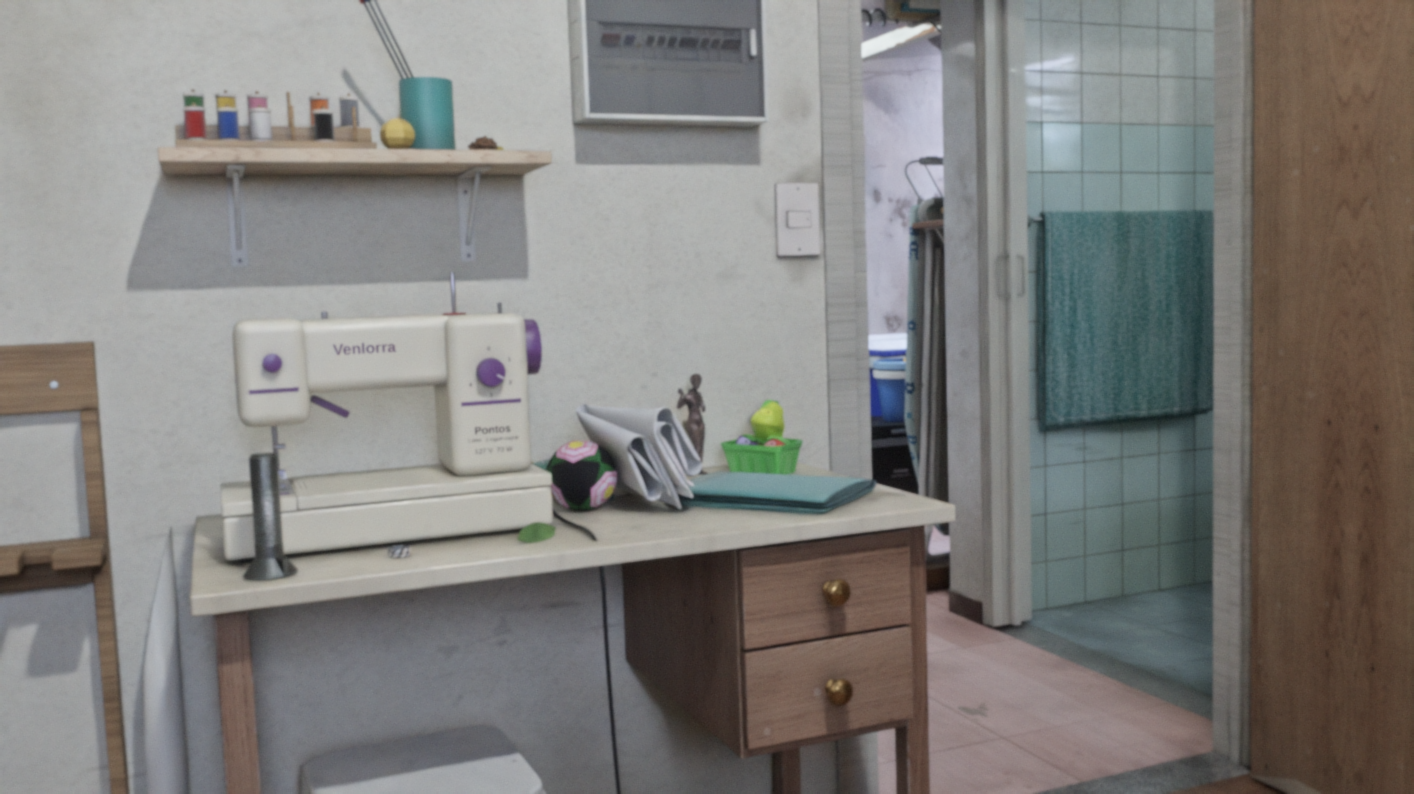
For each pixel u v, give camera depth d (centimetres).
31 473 159.7
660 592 175.7
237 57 165.9
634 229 189.6
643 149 189.3
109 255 161.5
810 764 208.3
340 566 133.1
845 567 153.2
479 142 166.3
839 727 154.4
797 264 200.9
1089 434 376.7
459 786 143.4
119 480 163.8
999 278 344.5
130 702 166.2
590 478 158.2
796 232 199.2
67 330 160.2
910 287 394.8
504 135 180.8
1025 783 247.3
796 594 150.7
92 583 163.4
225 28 165.1
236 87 166.1
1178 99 381.4
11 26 155.4
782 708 151.1
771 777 205.6
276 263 169.7
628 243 189.4
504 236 181.8
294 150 153.7
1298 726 232.9
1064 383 361.6
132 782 167.0
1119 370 369.1
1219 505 254.1
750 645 148.8
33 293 158.4
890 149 578.8
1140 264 369.9
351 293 173.8
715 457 197.6
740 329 197.7
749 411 199.4
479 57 178.6
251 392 137.7
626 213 188.9
